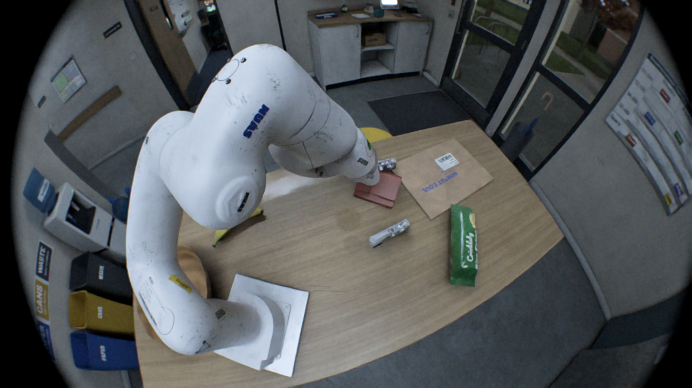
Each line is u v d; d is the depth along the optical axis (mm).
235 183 141
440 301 438
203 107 123
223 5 1590
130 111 1902
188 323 170
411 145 694
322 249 507
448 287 455
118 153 2159
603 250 1119
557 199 1552
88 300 643
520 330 1145
